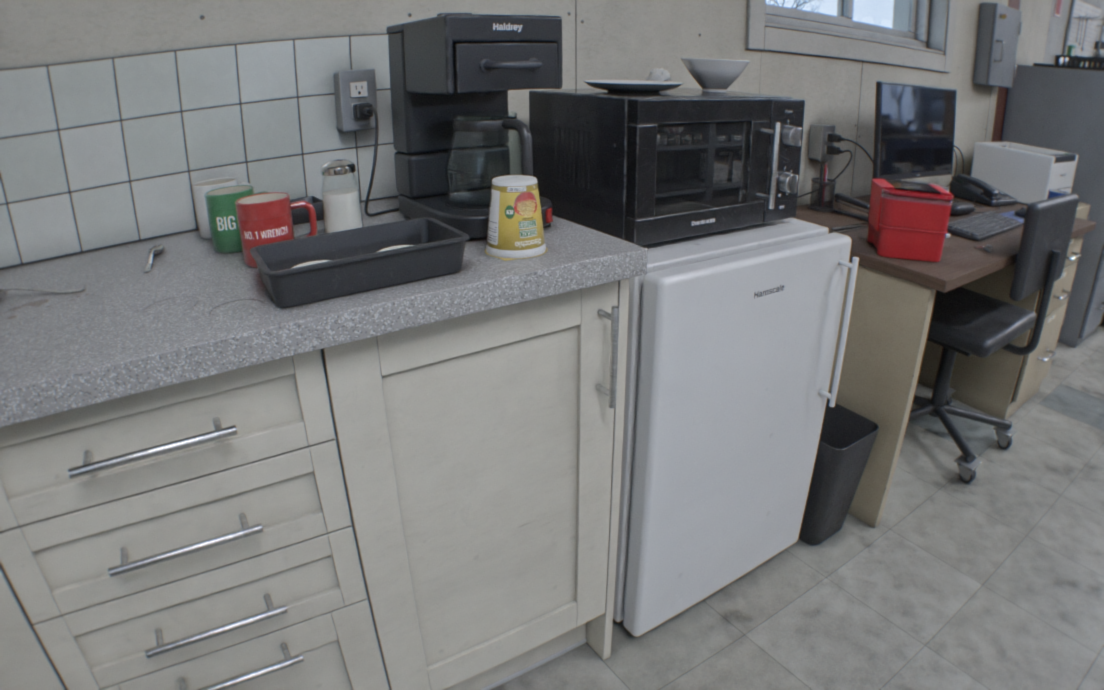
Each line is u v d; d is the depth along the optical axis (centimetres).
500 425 100.0
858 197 226.8
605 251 97.0
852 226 179.9
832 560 161.0
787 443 142.7
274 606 87.8
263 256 84.8
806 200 213.1
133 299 81.0
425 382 90.4
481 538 105.3
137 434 70.3
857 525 173.3
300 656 87.2
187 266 94.3
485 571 108.3
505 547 108.9
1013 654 125.9
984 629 133.6
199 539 78.5
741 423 129.8
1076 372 255.5
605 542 121.7
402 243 95.3
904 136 198.7
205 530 78.7
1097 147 252.0
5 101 90.3
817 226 137.9
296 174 123.4
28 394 58.0
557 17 97.2
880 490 167.8
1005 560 154.0
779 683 126.7
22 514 64.0
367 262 79.6
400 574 97.6
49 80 93.2
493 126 100.7
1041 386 244.5
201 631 82.3
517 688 128.5
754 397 129.5
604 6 148.6
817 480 158.5
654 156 112.0
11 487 63.2
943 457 201.5
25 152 94.5
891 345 157.2
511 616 115.6
